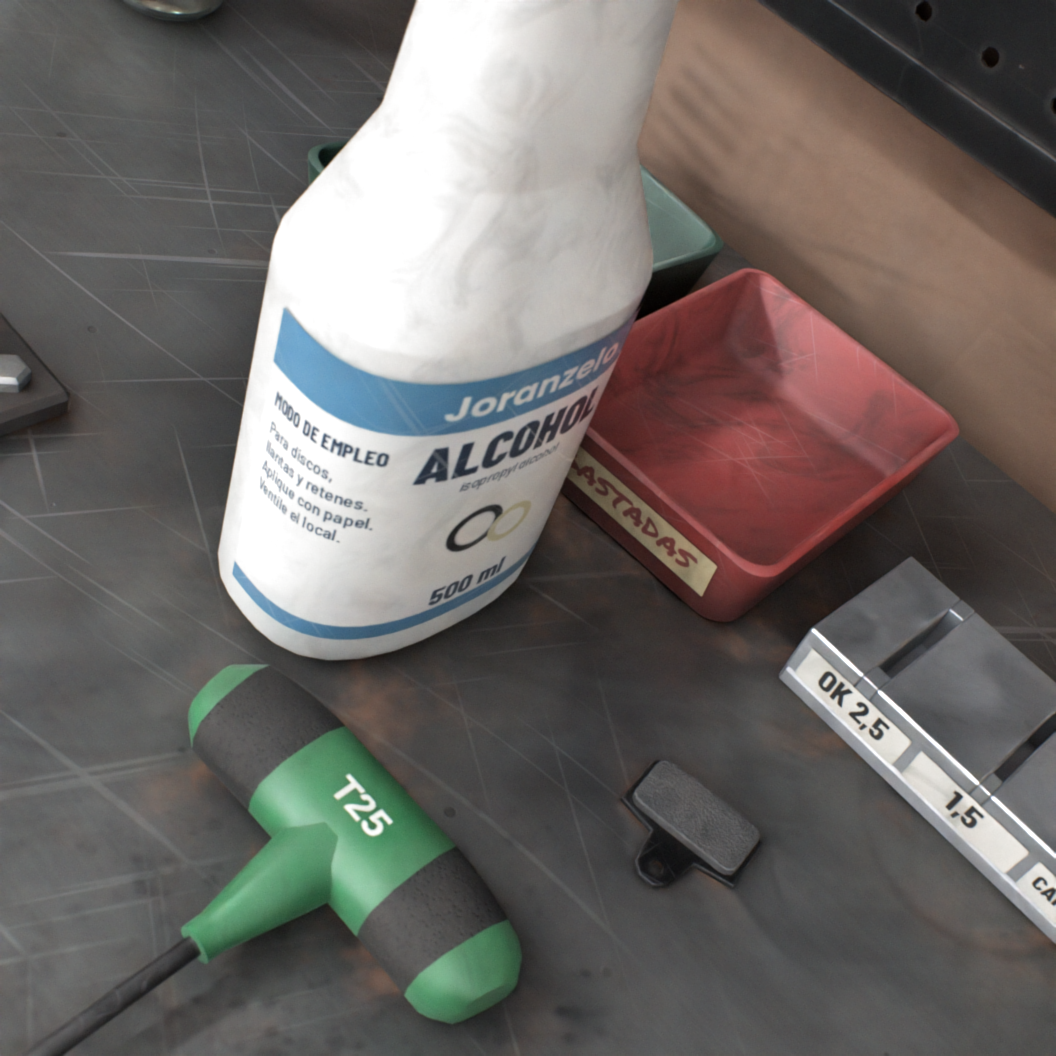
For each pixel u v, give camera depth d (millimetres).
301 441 266
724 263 478
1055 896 316
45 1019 249
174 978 260
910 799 337
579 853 303
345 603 296
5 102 425
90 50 457
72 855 270
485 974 258
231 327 385
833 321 485
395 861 266
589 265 258
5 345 346
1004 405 450
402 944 259
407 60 229
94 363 361
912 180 442
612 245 261
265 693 283
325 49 499
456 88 223
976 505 427
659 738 331
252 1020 259
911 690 334
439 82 225
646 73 239
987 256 434
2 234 385
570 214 248
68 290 377
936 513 418
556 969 283
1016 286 431
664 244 447
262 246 413
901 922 315
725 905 305
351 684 316
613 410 402
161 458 346
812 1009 294
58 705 292
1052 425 440
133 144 429
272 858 264
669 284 425
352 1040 262
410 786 302
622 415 403
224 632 316
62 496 329
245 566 303
